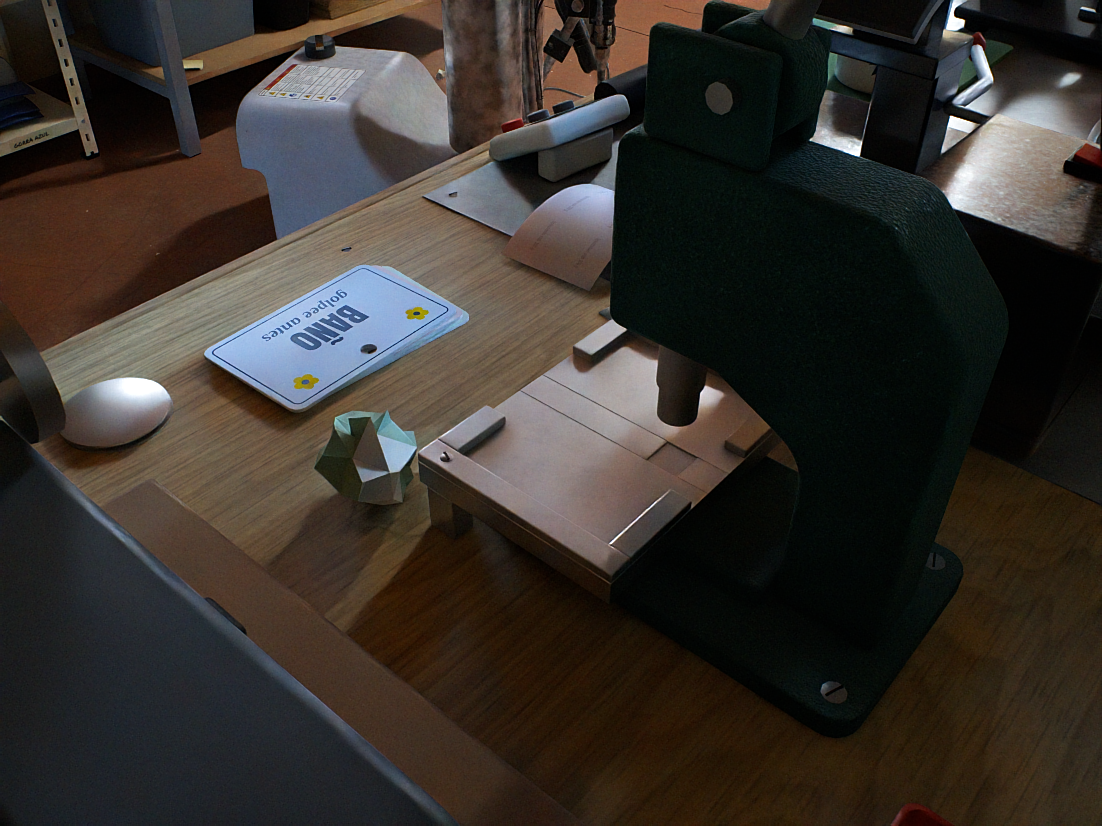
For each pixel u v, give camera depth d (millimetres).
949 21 987
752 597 399
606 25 2068
